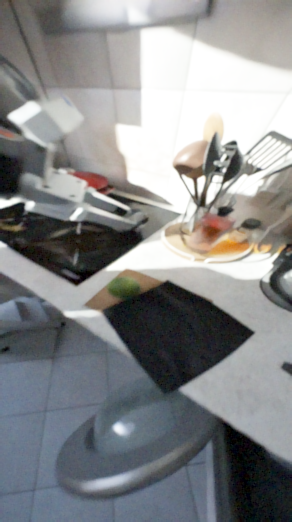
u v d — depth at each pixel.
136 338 0.339
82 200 0.271
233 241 0.497
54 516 0.641
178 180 0.565
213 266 0.465
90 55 0.389
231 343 0.331
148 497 0.668
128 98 0.427
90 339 1.066
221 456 0.458
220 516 0.356
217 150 0.280
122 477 0.305
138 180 0.656
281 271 0.398
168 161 0.523
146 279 0.434
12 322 0.687
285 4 0.232
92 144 0.614
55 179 0.217
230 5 0.252
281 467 0.483
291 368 0.279
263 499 0.399
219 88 0.332
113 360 0.987
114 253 0.497
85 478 0.324
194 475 0.703
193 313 0.366
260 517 0.366
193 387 0.287
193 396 0.279
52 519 0.637
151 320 0.362
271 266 0.463
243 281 0.431
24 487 0.687
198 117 0.389
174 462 0.316
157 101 0.402
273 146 0.368
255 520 0.358
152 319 0.363
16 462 0.731
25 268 0.467
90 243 0.527
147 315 0.369
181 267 0.464
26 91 0.122
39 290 0.419
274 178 0.420
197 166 0.300
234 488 0.390
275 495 0.416
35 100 0.128
